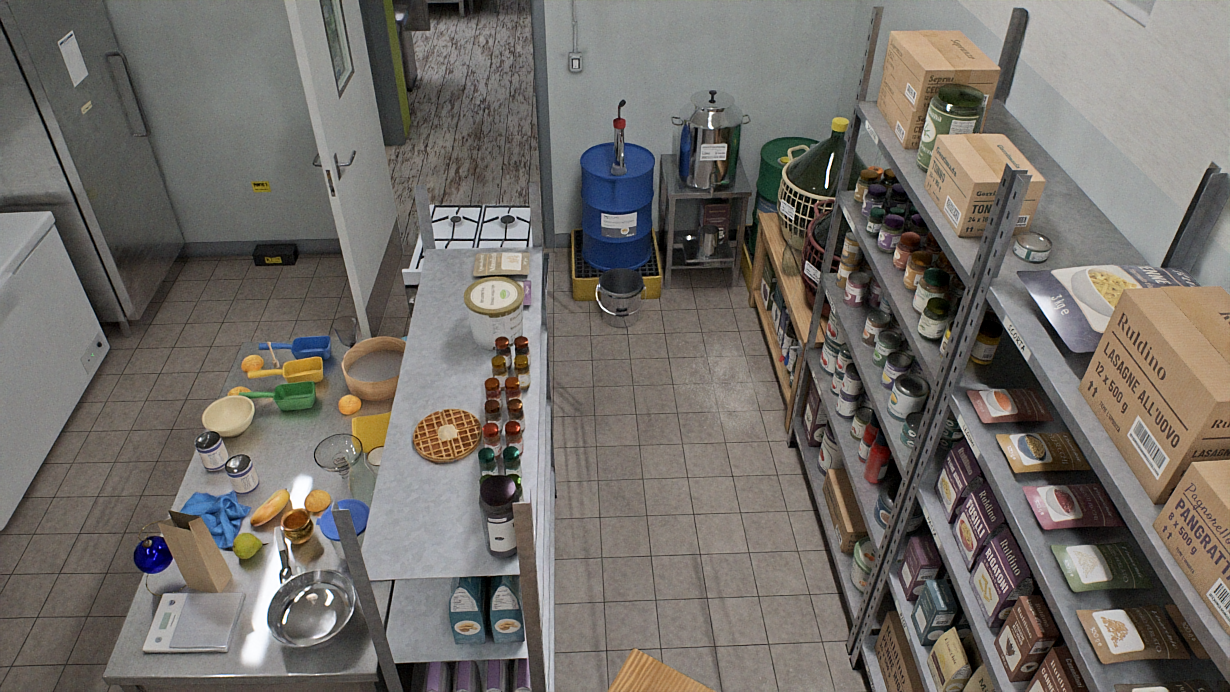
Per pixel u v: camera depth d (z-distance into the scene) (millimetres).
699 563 3369
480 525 1955
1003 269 2079
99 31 3997
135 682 2079
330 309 4655
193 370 4270
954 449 2284
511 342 2431
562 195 4900
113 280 4190
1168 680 1562
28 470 3609
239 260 5024
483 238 3535
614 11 4254
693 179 4391
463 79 7073
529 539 1774
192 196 4807
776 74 4497
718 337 4457
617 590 3275
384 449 2140
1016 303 1907
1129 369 1519
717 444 3864
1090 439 1581
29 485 3679
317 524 2302
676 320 4570
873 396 2746
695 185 4406
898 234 2690
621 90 4516
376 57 5737
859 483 2958
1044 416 2071
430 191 5647
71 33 3759
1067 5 2437
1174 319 1459
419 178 5782
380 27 5620
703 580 3308
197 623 2158
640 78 4479
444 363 2393
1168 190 2042
